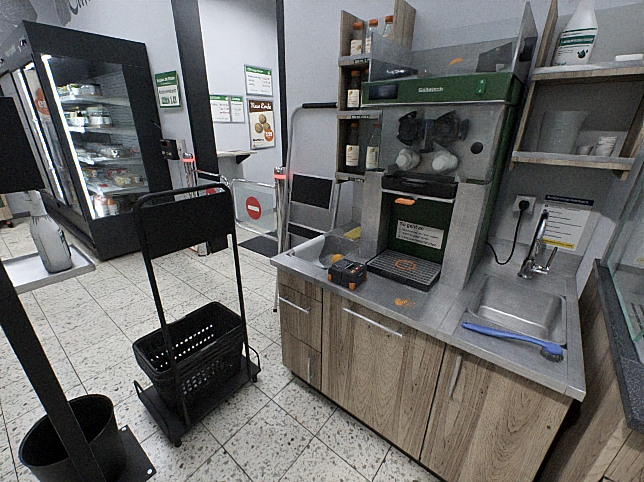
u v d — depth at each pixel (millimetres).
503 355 774
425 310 956
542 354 772
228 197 1124
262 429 1351
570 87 1015
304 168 1932
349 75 1400
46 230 787
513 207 1191
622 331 721
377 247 1262
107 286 2489
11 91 3339
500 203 1271
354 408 1296
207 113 2693
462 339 829
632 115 943
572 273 1170
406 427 1124
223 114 3470
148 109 2872
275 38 3785
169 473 1178
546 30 880
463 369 893
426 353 962
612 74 816
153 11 2488
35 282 758
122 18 2854
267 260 2988
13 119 657
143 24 2647
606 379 685
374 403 1201
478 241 1091
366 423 1274
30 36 2145
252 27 3491
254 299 2333
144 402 1376
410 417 1095
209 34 3116
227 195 1121
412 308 965
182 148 2791
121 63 2612
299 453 1255
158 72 2729
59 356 1750
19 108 3355
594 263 1098
